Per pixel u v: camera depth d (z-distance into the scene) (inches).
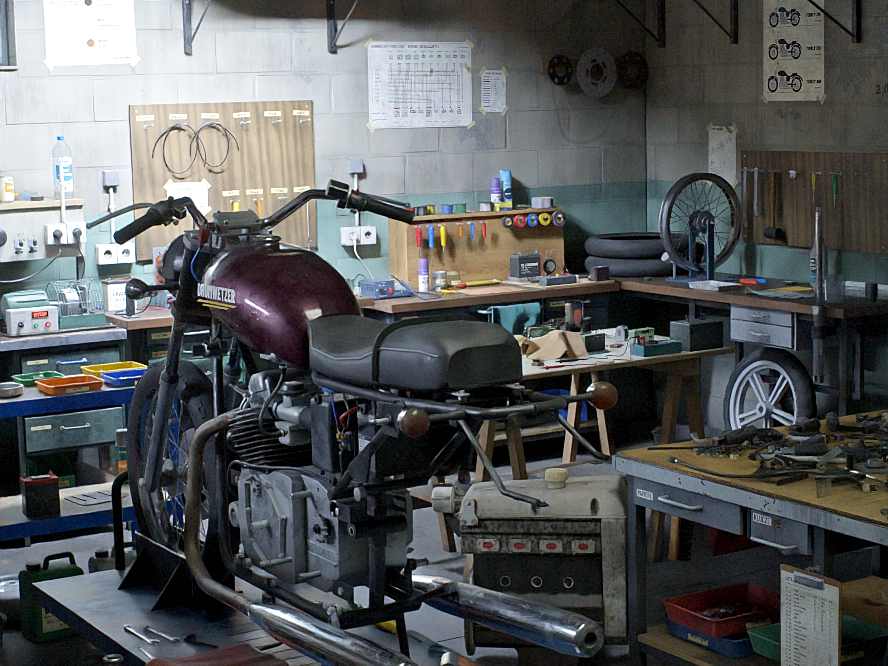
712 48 345.07
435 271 331.42
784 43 327.29
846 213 316.84
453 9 337.23
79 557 269.82
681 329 258.59
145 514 181.79
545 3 348.59
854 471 183.77
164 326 288.98
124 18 301.64
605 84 356.13
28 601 226.87
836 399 324.53
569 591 209.92
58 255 286.12
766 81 332.48
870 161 310.50
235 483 157.76
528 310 321.77
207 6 299.18
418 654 155.64
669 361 259.53
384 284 316.49
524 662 211.32
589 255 360.88
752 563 257.24
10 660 220.18
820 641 174.05
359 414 137.01
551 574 209.75
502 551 209.73
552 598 209.93
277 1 317.03
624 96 361.55
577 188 357.53
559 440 351.83
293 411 146.32
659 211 364.15
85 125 300.04
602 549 207.21
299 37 320.15
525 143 349.45
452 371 123.76
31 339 272.67
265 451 148.90
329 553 142.99
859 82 311.95
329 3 321.38
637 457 197.51
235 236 159.72
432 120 337.15
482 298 318.38
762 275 338.82
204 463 174.35
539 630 133.67
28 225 286.51
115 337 280.16
